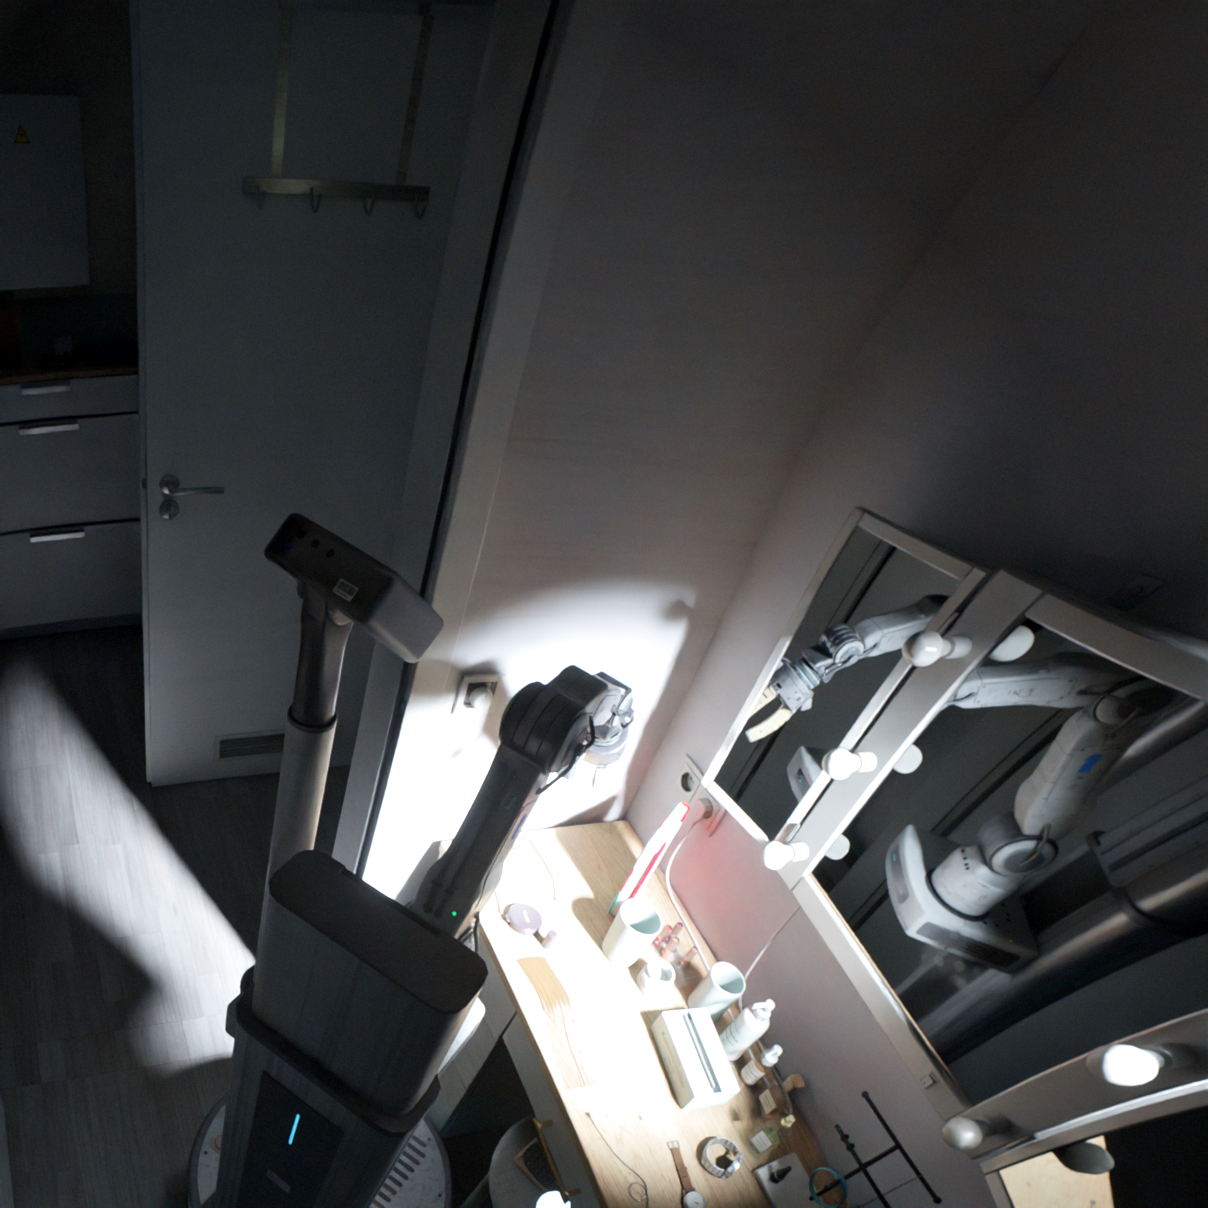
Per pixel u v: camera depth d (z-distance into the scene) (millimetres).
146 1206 1932
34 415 2496
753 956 1369
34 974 2313
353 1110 994
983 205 814
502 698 1373
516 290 808
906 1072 1050
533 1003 1401
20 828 2642
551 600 1217
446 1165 1747
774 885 1292
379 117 1335
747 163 754
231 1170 1435
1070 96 760
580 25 642
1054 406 772
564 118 686
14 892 2486
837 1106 1191
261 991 1009
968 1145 865
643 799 1632
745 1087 1302
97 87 1957
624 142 720
